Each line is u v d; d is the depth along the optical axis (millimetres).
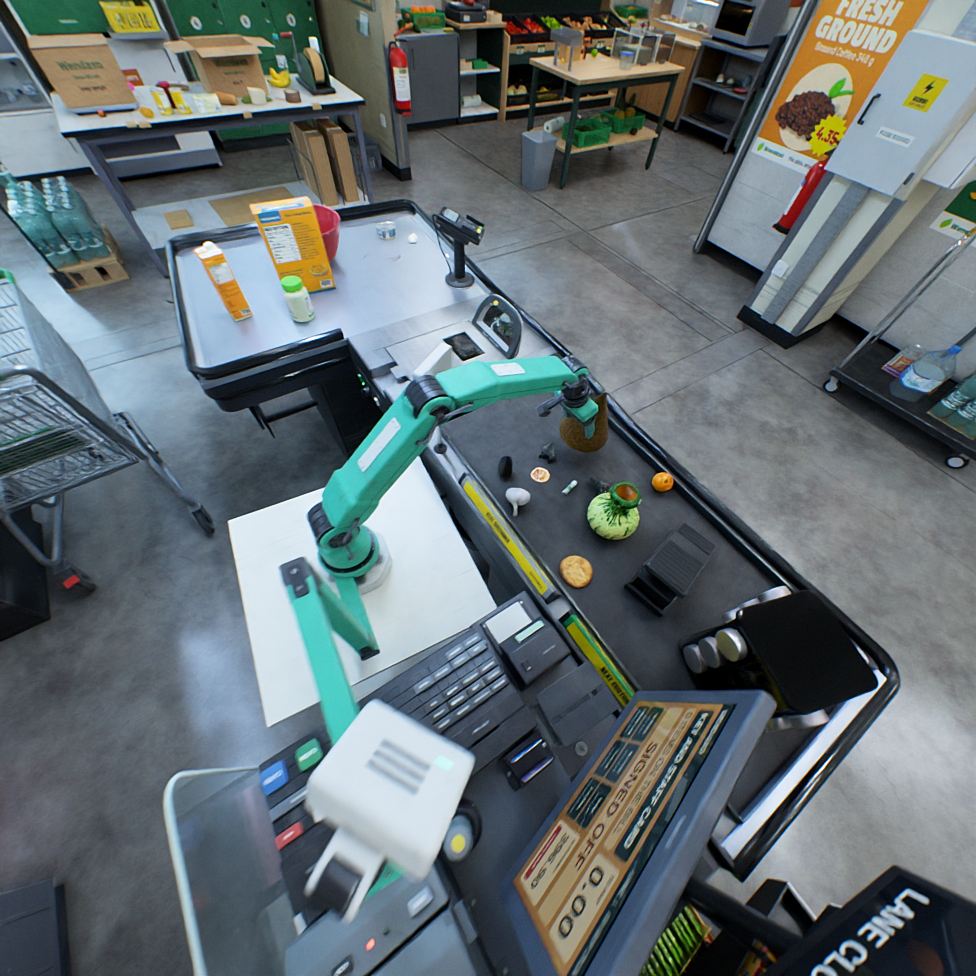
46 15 2963
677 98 5276
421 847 236
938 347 2665
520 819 655
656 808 422
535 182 4127
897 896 403
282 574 479
